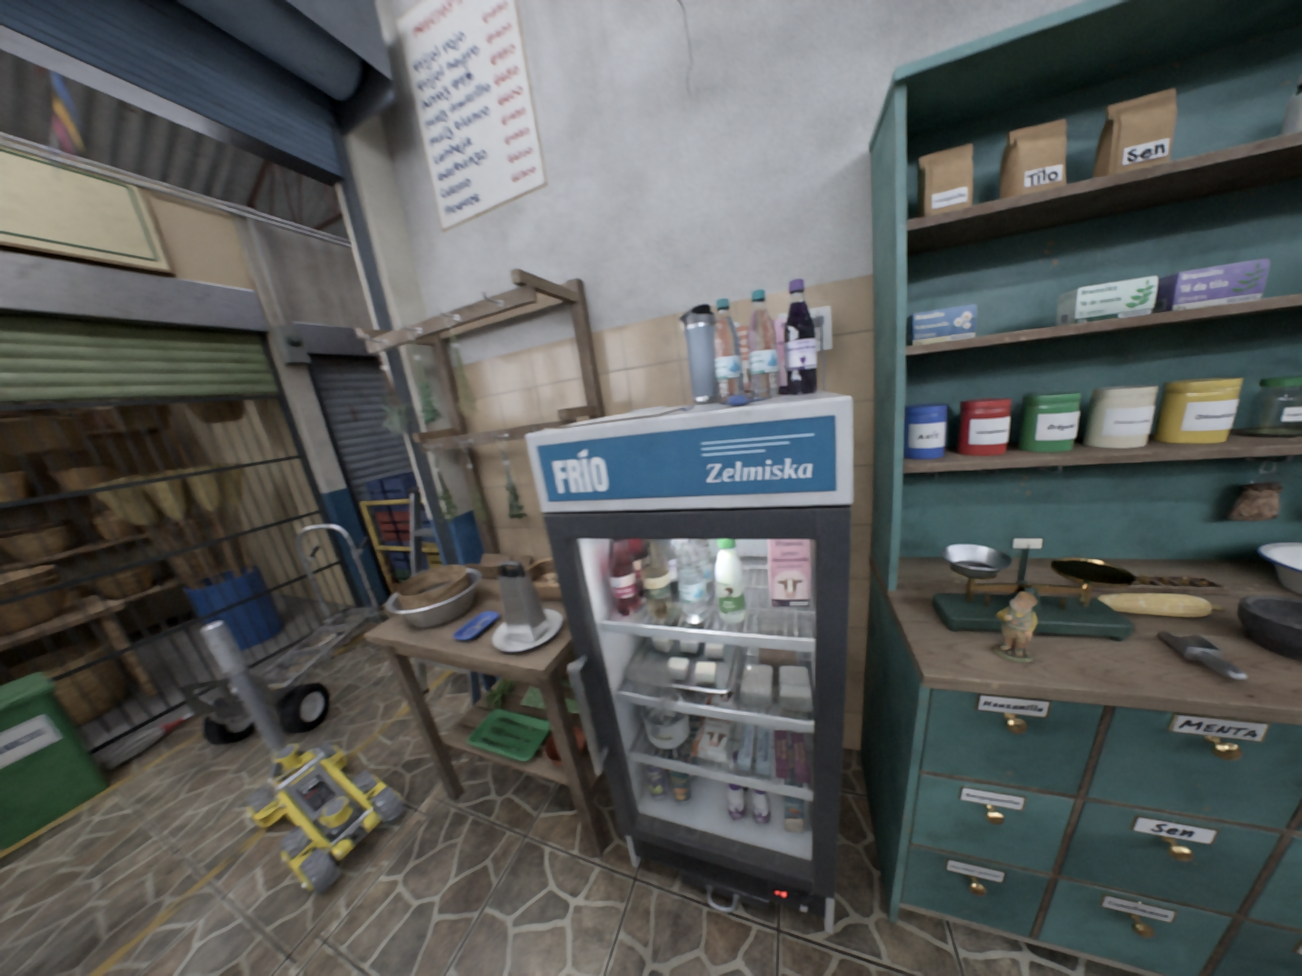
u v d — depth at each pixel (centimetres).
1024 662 65.6
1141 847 64.5
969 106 73.2
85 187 180.0
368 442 333.5
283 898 114.4
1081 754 63.6
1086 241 77.3
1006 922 79.9
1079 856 69.3
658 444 63.8
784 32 86.5
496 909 106.8
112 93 78.9
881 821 102.2
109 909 115.1
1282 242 66.9
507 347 141.8
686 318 93.1
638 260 115.8
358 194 127.2
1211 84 64.3
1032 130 67.9
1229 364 74.6
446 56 115.9
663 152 104.0
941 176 73.4
